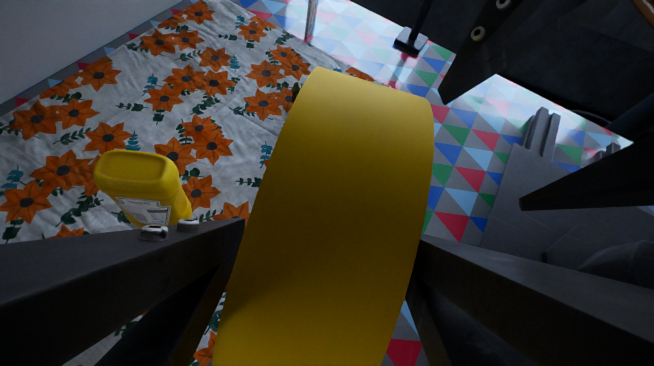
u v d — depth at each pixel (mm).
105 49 571
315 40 677
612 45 1628
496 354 65
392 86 643
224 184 475
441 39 1877
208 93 556
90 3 519
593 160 628
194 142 503
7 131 462
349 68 648
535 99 695
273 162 74
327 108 83
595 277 50
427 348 73
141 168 309
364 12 757
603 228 488
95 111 503
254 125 538
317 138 78
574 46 1695
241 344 74
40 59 498
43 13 470
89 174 450
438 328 69
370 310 70
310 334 72
